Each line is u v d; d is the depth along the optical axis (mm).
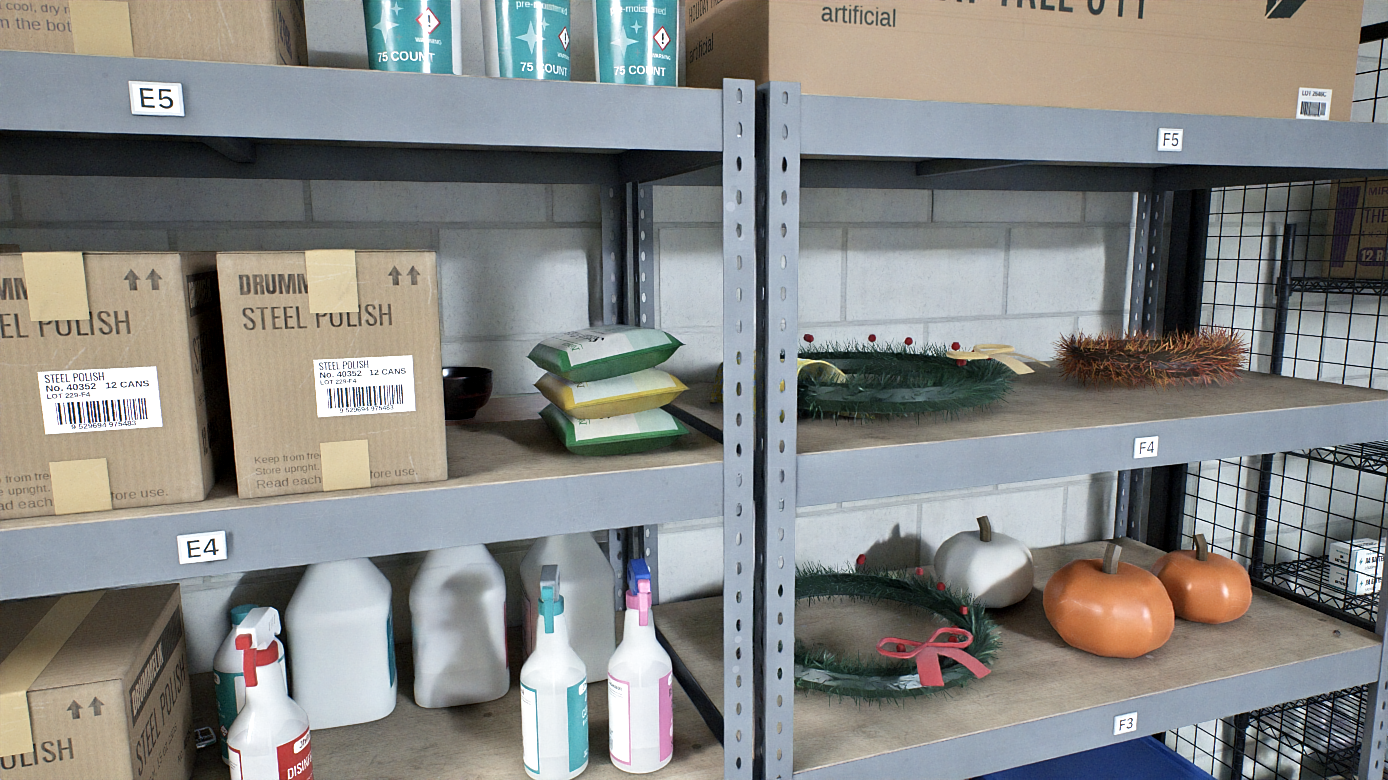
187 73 844
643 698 1175
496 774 1198
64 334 872
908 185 1800
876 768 1240
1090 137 1200
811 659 1366
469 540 1001
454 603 1345
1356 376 2407
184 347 908
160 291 894
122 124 833
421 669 1359
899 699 1385
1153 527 2173
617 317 1642
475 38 1537
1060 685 1426
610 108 981
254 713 1034
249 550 925
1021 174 1887
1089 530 2171
